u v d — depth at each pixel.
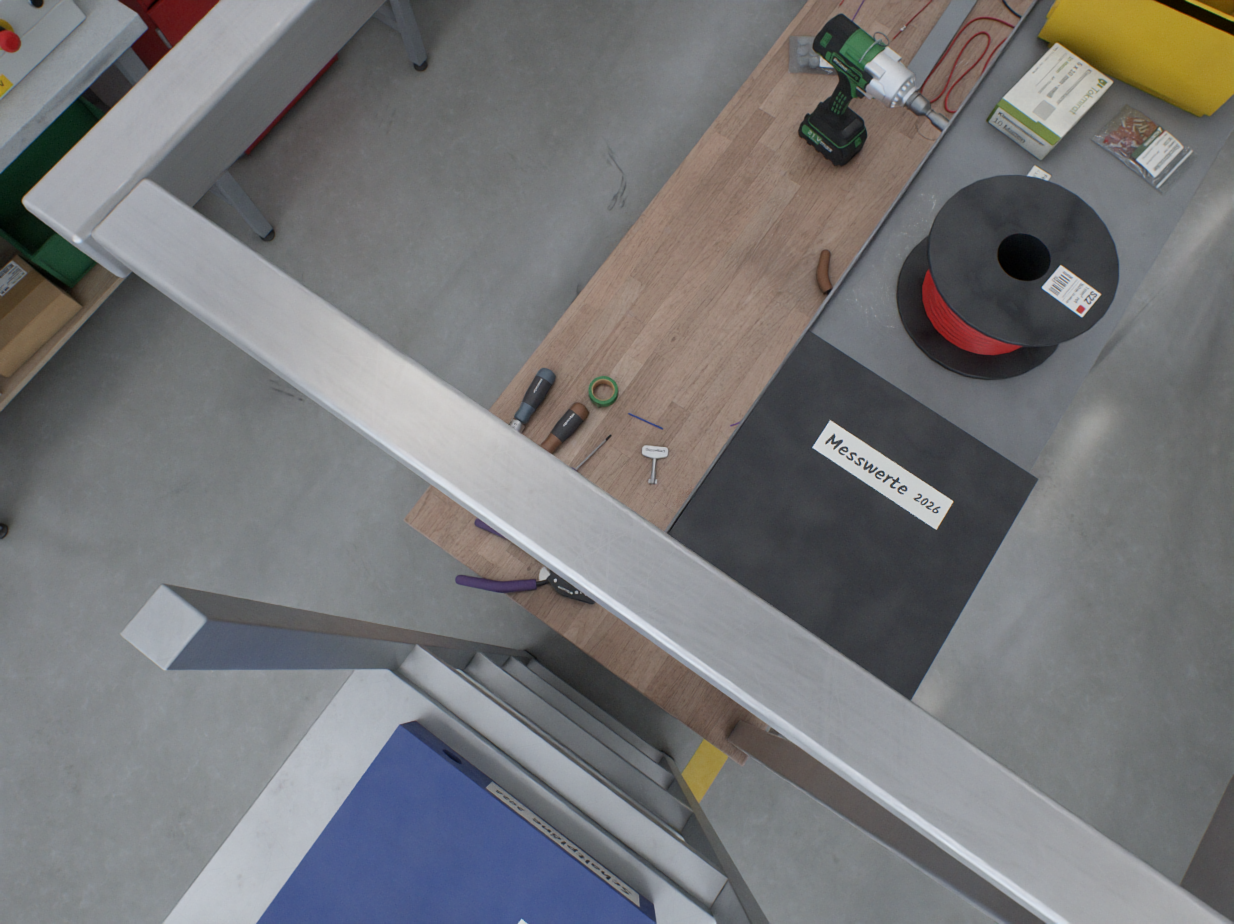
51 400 2.380
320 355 0.266
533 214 2.529
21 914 2.034
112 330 2.436
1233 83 0.918
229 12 0.301
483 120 2.617
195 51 0.297
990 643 2.192
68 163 0.285
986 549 0.796
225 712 2.155
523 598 1.356
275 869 0.822
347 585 2.239
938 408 0.886
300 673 2.180
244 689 2.170
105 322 2.443
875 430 0.819
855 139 1.513
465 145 2.594
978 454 0.818
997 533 0.800
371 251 2.499
